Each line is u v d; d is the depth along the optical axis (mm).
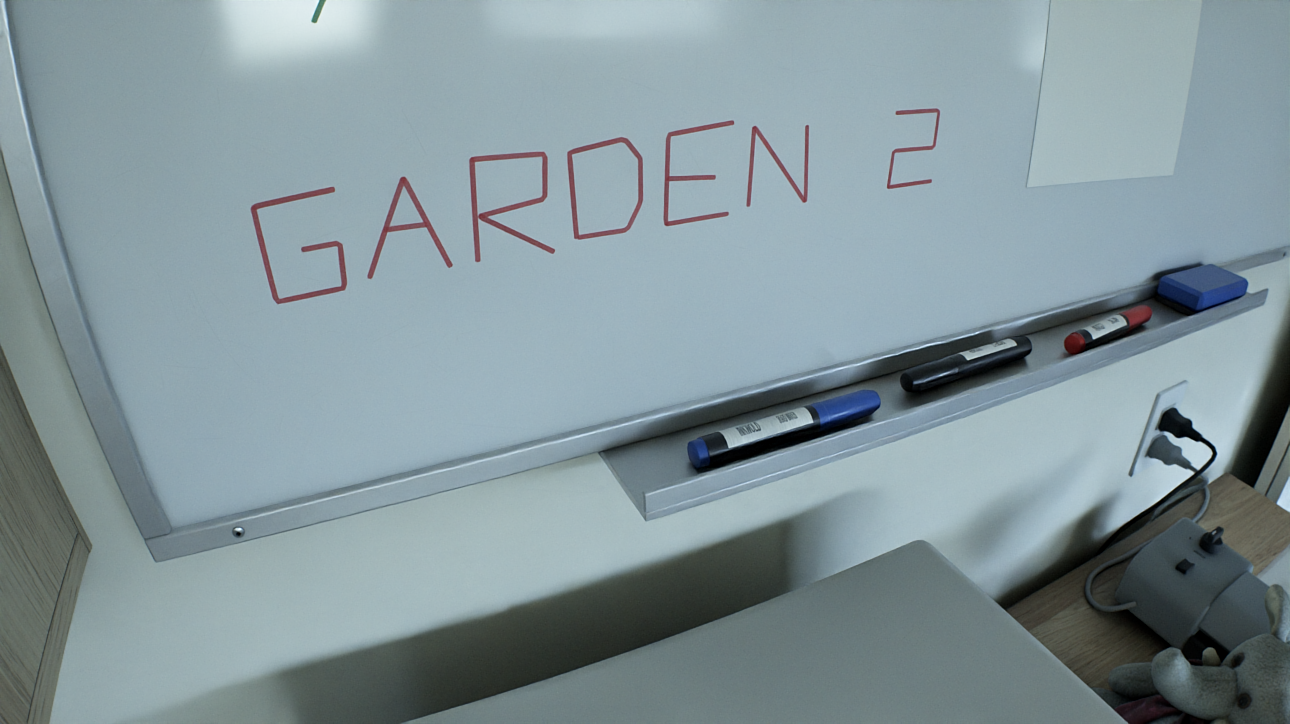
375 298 323
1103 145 489
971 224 464
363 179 297
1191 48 489
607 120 332
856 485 551
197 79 248
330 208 296
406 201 309
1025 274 512
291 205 288
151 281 274
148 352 286
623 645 523
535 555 448
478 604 446
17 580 233
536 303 360
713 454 391
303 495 350
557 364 380
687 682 391
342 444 348
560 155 330
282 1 249
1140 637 686
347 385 336
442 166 309
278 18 251
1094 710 352
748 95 355
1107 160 499
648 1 312
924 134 413
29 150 223
